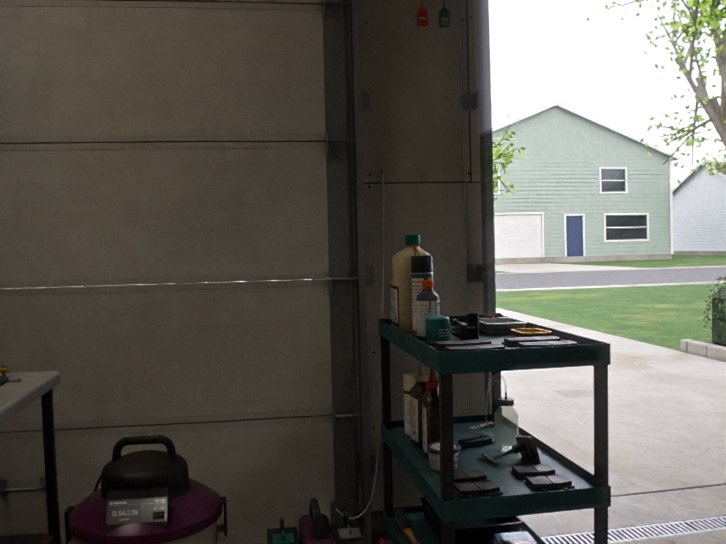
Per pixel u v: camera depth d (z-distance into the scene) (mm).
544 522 2728
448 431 1643
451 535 1650
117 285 2431
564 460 1962
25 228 2360
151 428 2440
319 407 2533
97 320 2404
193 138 2440
